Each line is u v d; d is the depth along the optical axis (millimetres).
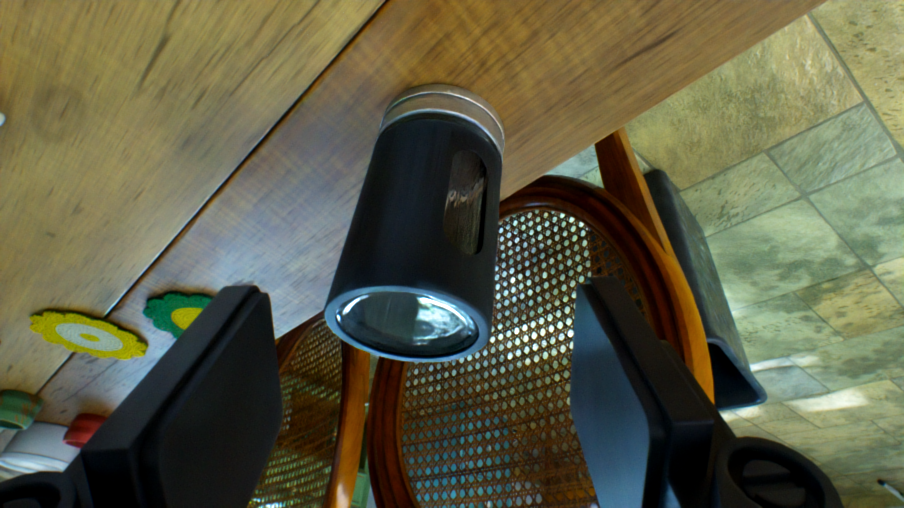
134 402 63
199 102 257
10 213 340
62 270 391
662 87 231
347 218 319
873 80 1120
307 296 395
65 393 604
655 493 64
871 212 1431
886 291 1711
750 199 1426
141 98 258
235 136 273
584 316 92
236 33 226
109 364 526
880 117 1191
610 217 516
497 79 234
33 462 663
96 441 57
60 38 234
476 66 230
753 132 1250
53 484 54
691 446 61
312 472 747
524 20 211
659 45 216
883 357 2053
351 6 213
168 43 232
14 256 380
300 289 388
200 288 396
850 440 2772
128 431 58
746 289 1759
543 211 632
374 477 597
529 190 643
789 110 1194
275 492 809
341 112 255
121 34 230
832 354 2064
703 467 62
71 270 390
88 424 646
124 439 57
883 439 2727
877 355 2044
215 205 318
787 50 1080
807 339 1987
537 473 489
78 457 64
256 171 292
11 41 237
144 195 316
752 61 1105
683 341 402
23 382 587
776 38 1061
